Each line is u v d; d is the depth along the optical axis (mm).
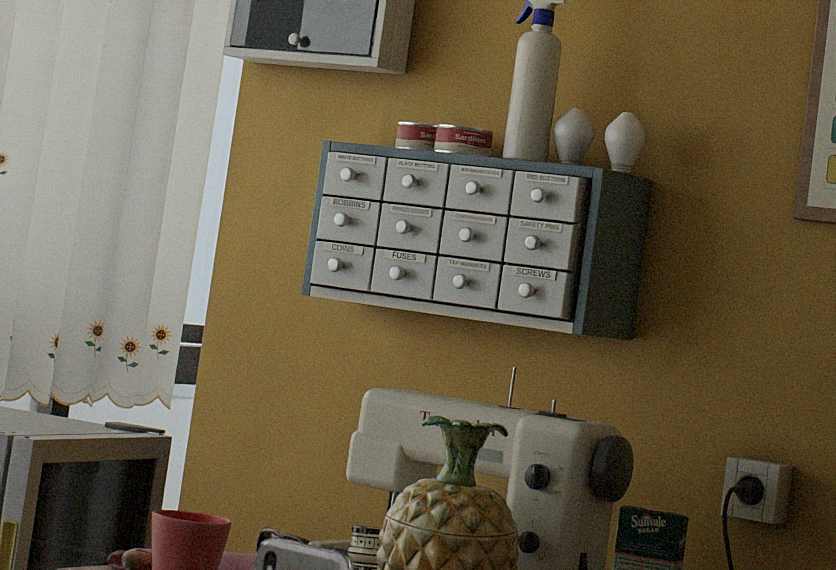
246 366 3580
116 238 4832
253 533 3518
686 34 3297
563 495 2898
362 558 2896
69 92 4734
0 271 4563
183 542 2907
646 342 3242
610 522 2982
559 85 3387
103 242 4818
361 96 3561
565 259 3128
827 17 3177
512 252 3171
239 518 3536
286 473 3507
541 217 3159
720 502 3142
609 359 3266
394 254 3265
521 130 3253
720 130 3243
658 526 3044
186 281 5076
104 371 4908
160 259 5067
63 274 4692
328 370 3502
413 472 3064
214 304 3632
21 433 3813
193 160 5097
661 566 3032
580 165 3346
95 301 4803
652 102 3305
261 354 3569
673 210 3257
